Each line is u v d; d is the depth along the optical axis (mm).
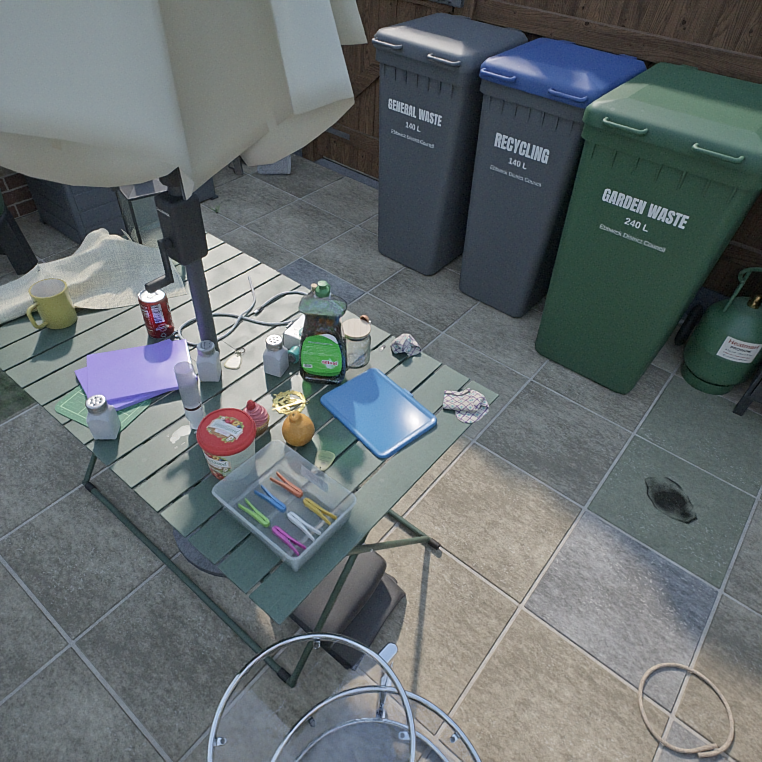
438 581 1836
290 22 747
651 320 2186
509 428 2315
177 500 1128
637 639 1738
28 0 641
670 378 2583
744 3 2191
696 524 2037
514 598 1809
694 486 2155
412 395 1367
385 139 2720
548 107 2150
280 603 992
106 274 1597
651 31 2418
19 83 674
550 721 1567
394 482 1187
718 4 2240
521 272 2642
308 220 3405
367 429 1280
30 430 2186
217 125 997
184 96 937
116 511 1931
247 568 1034
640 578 1880
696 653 1723
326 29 818
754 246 2593
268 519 1092
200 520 1098
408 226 2924
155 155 746
